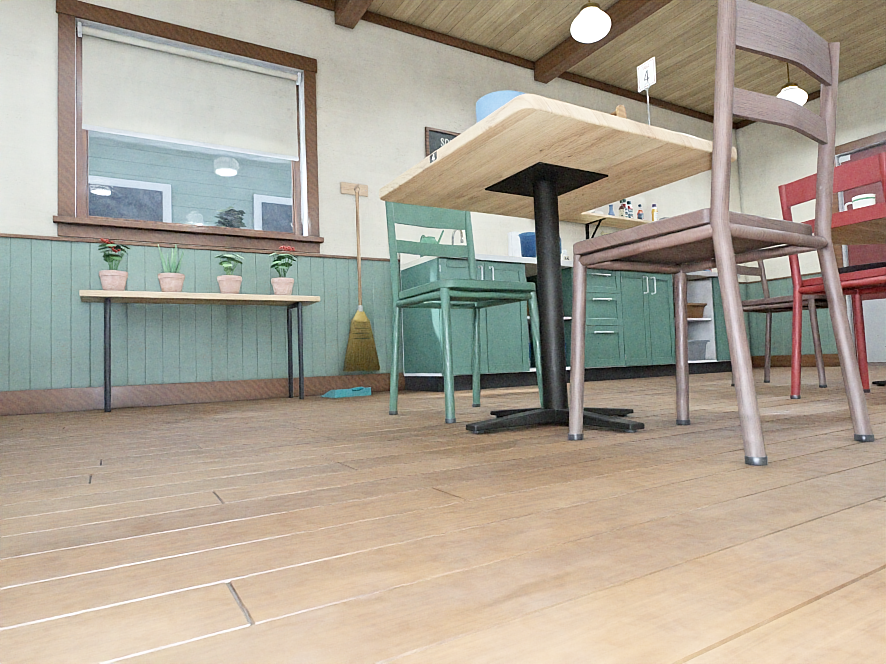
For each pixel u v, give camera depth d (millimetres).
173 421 2222
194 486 959
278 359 3658
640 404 2197
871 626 395
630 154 1502
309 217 3816
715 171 1027
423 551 586
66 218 3083
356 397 3382
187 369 3381
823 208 1209
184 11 3512
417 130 4308
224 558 588
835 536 584
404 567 542
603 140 1397
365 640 402
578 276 1328
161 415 2549
